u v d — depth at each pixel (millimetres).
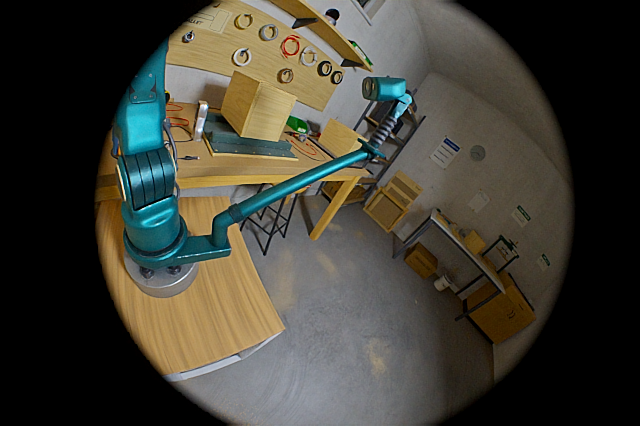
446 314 1788
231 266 320
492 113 1670
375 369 922
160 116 123
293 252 1434
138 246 144
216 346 193
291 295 1118
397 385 855
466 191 2108
